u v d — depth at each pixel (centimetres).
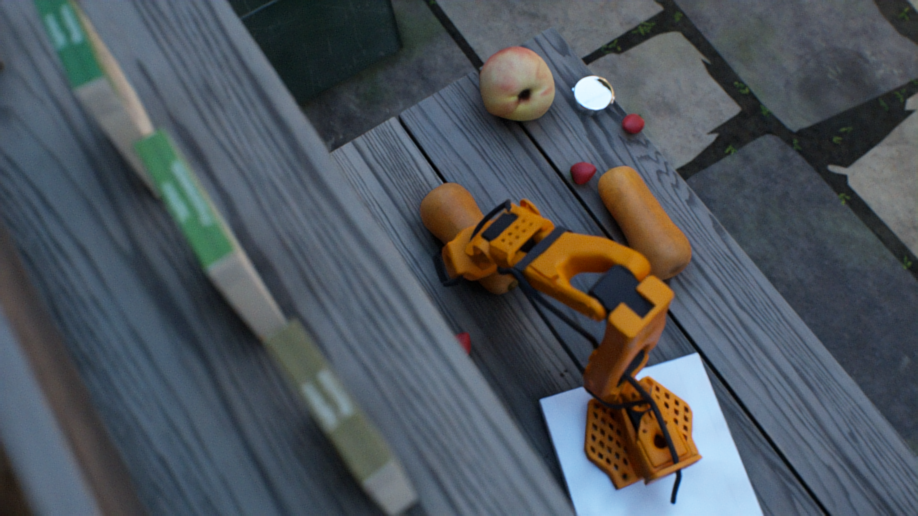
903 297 182.0
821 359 90.3
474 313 92.8
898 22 208.1
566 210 97.1
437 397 47.6
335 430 35.5
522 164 99.4
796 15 209.3
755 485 85.6
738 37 207.1
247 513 45.4
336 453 46.5
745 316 92.2
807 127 197.7
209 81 55.5
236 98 55.0
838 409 88.3
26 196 52.6
